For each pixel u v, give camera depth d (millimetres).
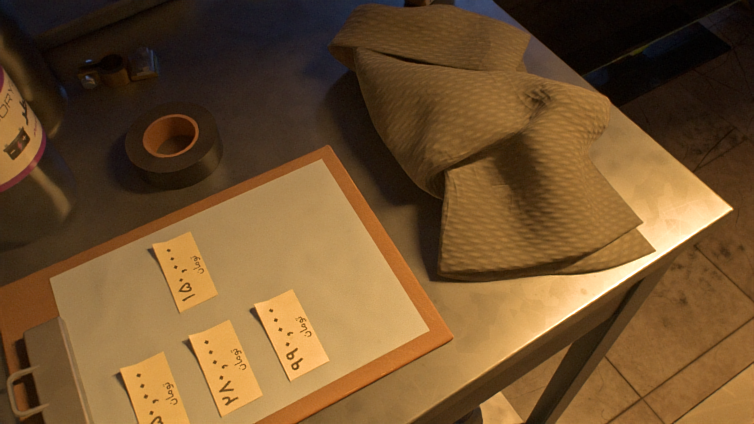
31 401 353
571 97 380
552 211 374
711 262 1228
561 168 373
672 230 398
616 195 408
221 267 393
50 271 398
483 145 386
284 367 356
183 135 459
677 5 1430
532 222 380
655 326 1162
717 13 1600
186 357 362
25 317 381
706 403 320
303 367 355
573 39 1319
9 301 388
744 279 1204
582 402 1094
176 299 382
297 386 350
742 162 1350
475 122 386
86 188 437
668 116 1427
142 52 489
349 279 385
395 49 446
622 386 1105
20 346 371
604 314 479
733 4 1612
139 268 396
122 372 355
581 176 382
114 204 428
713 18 1591
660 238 395
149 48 510
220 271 392
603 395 1099
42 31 491
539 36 1250
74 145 459
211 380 354
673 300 1188
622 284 381
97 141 460
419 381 353
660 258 388
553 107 380
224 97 477
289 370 355
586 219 378
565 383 712
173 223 413
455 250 380
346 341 363
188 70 495
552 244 376
